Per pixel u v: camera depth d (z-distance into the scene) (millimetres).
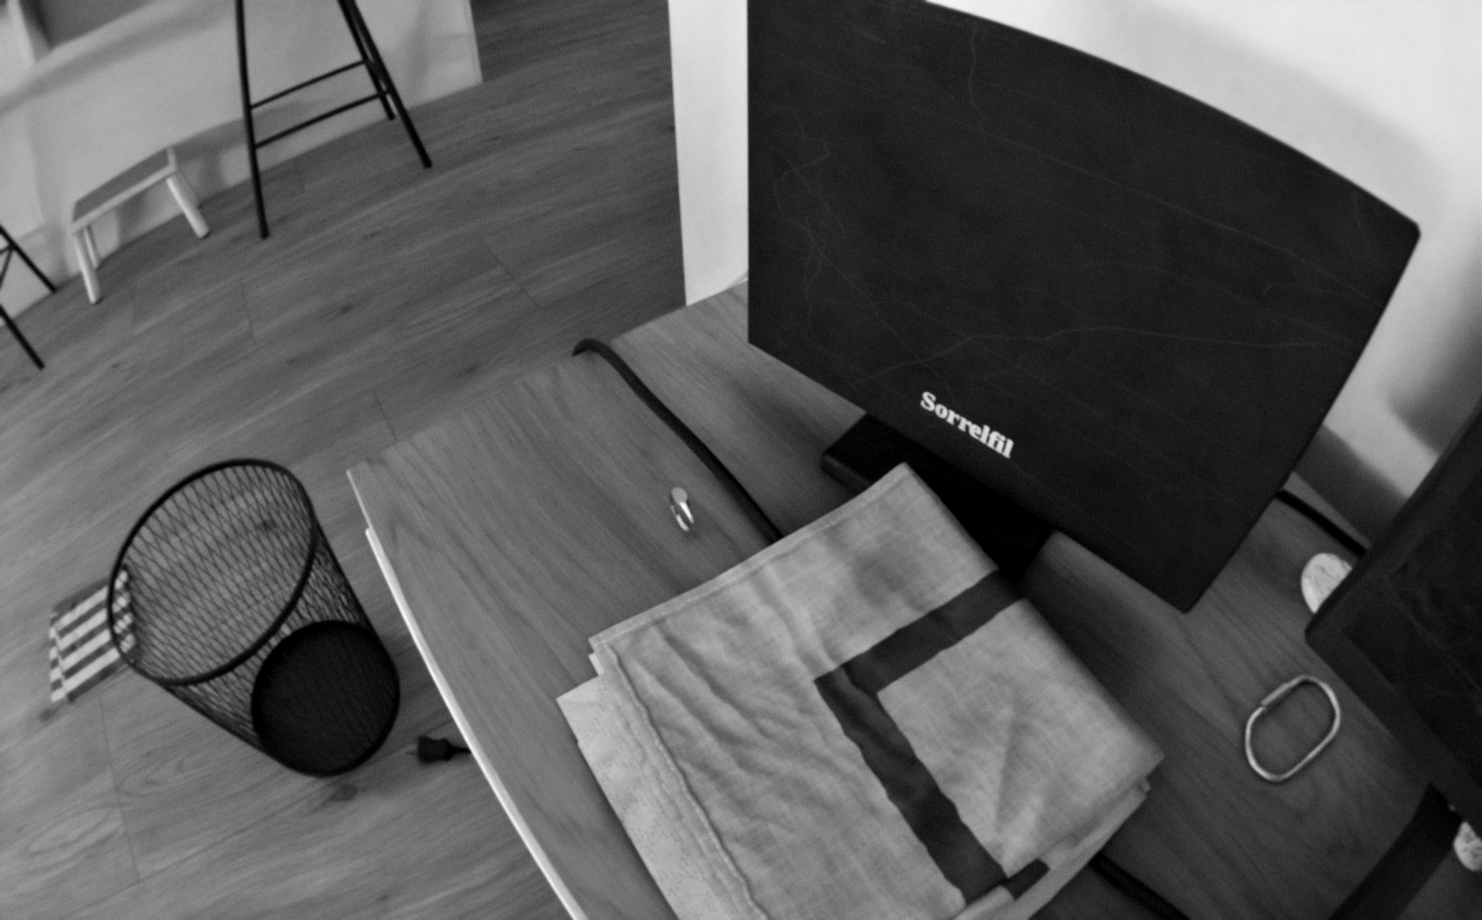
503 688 279
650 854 233
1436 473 151
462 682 280
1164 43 350
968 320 278
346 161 1801
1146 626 288
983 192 239
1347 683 199
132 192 1406
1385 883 164
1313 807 225
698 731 255
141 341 1342
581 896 228
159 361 1289
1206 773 243
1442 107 220
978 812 230
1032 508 309
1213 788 239
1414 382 304
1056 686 250
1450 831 158
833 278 315
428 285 1383
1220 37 317
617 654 284
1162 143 183
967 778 238
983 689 255
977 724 248
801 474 345
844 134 265
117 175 1486
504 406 377
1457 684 155
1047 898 212
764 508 334
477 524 330
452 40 1938
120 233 1627
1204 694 265
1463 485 141
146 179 1421
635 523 329
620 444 359
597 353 385
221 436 1140
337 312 1346
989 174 233
